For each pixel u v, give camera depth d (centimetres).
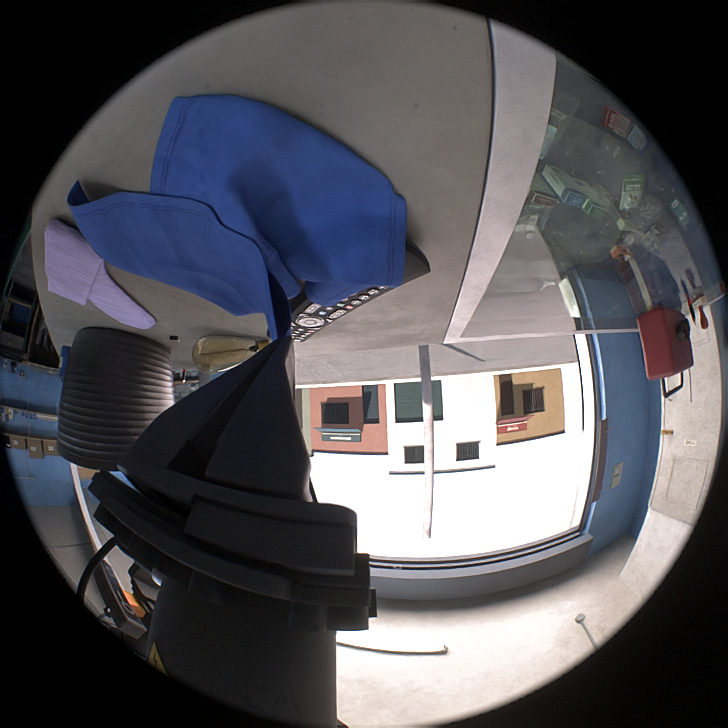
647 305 53.5
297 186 8.4
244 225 8.3
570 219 75.9
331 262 12.3
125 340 21.1
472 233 12.3
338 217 10.9
